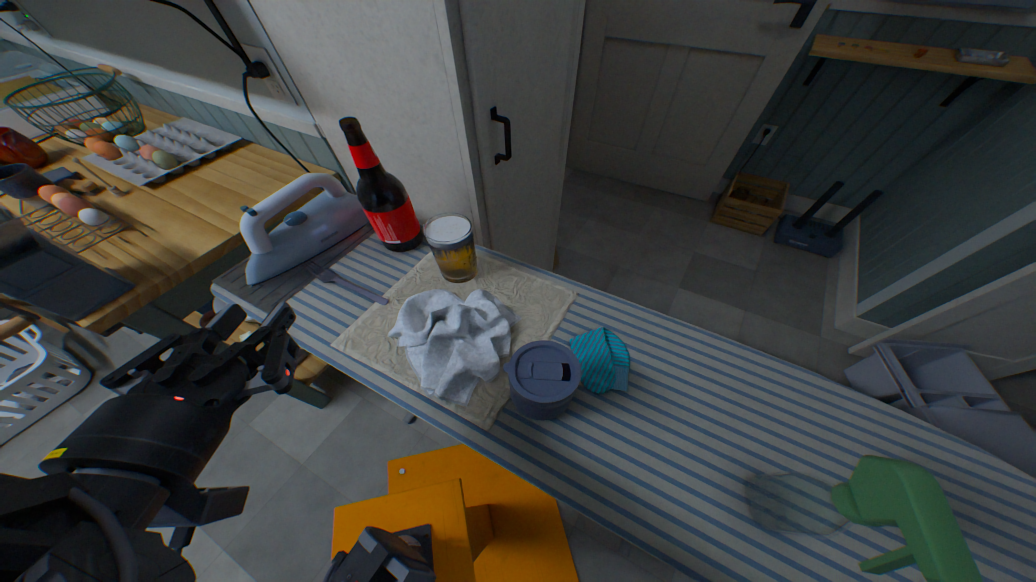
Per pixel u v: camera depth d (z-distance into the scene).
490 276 0.656
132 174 0.863
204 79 0.850
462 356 0.523
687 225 1.947
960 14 1.202
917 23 1.266
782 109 1.656
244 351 0.281
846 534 0.399
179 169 0.891
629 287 1.678
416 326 0.564
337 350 0.564
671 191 2.114
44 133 1.049
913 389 1.089
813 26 1.298
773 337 1.489
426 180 0.738
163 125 0.989
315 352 0.565
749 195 2.011
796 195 1.927
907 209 1.464
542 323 0.587
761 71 1.470
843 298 1.555
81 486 0.183
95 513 0.164
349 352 0.561
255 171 0.901
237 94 0.830
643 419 0.485
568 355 0.424
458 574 0.424
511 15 0.523
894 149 1.574
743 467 0.444
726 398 0.501
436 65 0.502
